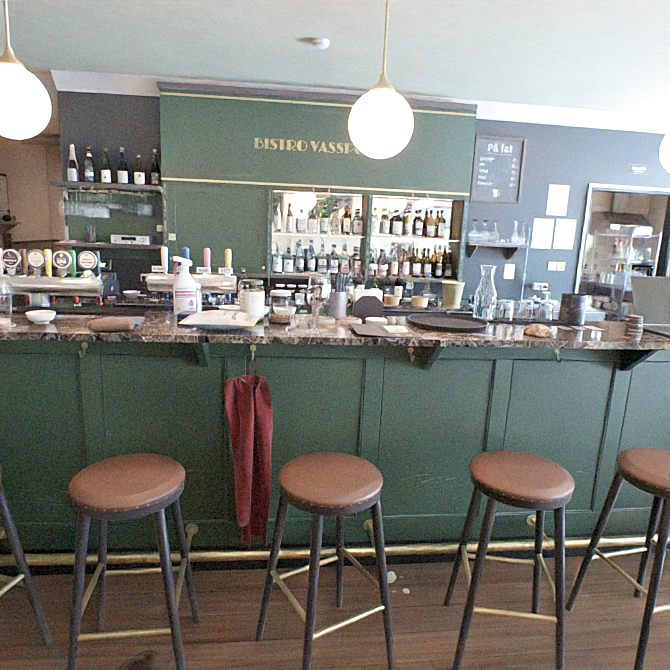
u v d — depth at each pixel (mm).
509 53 3404
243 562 2320
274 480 2255
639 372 2345
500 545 2236
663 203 8929
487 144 4816
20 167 7191
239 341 1847
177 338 1819
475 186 4888
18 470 2117
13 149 6985
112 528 2210
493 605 2160
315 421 2217
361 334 1901
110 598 2104
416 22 2970
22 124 1781
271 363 2141
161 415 2135
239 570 2318
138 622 1984
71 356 2042
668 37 2988
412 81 4152
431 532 2392
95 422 2103
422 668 1829
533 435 2352
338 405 2214
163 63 3934
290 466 1738
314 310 2278
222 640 1917
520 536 2458
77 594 1540
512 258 5087
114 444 2139
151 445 2158
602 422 2379
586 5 2638
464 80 4058
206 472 2211
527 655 1902
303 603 2129
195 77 4287
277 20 3027
